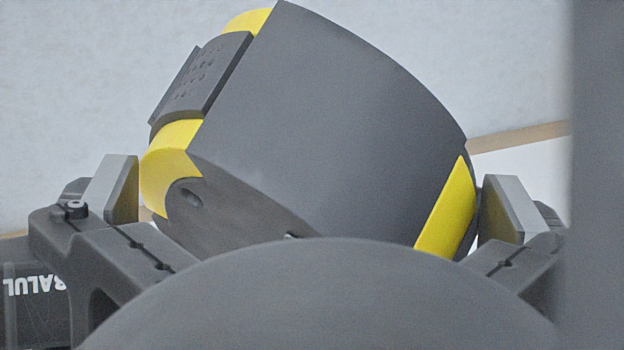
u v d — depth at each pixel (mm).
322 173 209
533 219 206
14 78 575
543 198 667
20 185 634
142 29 573
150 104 613
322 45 219
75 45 569
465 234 235
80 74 584
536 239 193
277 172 208
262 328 91
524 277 162
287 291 98
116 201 203
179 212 239
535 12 632
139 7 562
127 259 160
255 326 92
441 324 94
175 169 225
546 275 166
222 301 99
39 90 585
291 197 206
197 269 108
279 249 107
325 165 209
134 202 229
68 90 590
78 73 584
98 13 558
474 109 680
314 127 212
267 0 579
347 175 210
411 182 215
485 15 624
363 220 209
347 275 101
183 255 162
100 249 162
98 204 200
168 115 227
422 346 89
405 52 631
